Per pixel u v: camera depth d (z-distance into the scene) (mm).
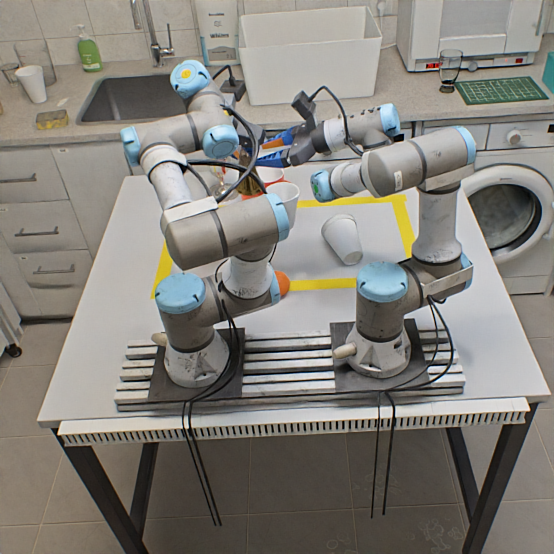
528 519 1768
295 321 1290
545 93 1905
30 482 1955
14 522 1853
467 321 1261
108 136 1877
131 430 1105
